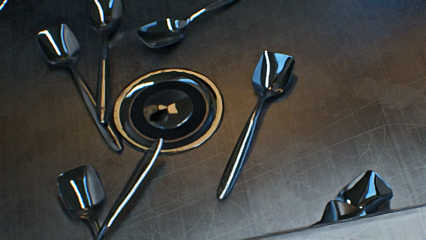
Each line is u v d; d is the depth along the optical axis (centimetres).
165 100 64.6
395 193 59.1
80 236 57.9
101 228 56.8
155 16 70.5
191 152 61.9
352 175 60.2
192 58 67.5
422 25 68.8
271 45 68.1
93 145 62.6
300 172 60.5
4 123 64.2
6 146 62.8
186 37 69.0
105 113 63.1
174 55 67.8
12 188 60.5
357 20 69.4
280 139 62.3
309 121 63.3
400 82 65.2
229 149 61.9
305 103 64.3
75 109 64.8
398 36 68.2
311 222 57.9
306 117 63.5
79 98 65.4
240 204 59.0
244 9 70.7
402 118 63.1
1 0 71.1
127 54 68.0
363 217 26.8
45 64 67.7
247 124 62.2
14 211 59.4
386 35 68.3
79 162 61.7
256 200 59.2
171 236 57.7
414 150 61.3
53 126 63.8
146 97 65.2
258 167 60.9
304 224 57.9
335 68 66.4
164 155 61.7
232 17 70.2
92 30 69.8
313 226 26.8
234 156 60.8
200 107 64.4
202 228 58.0
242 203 59.1
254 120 62.4
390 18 69.4
